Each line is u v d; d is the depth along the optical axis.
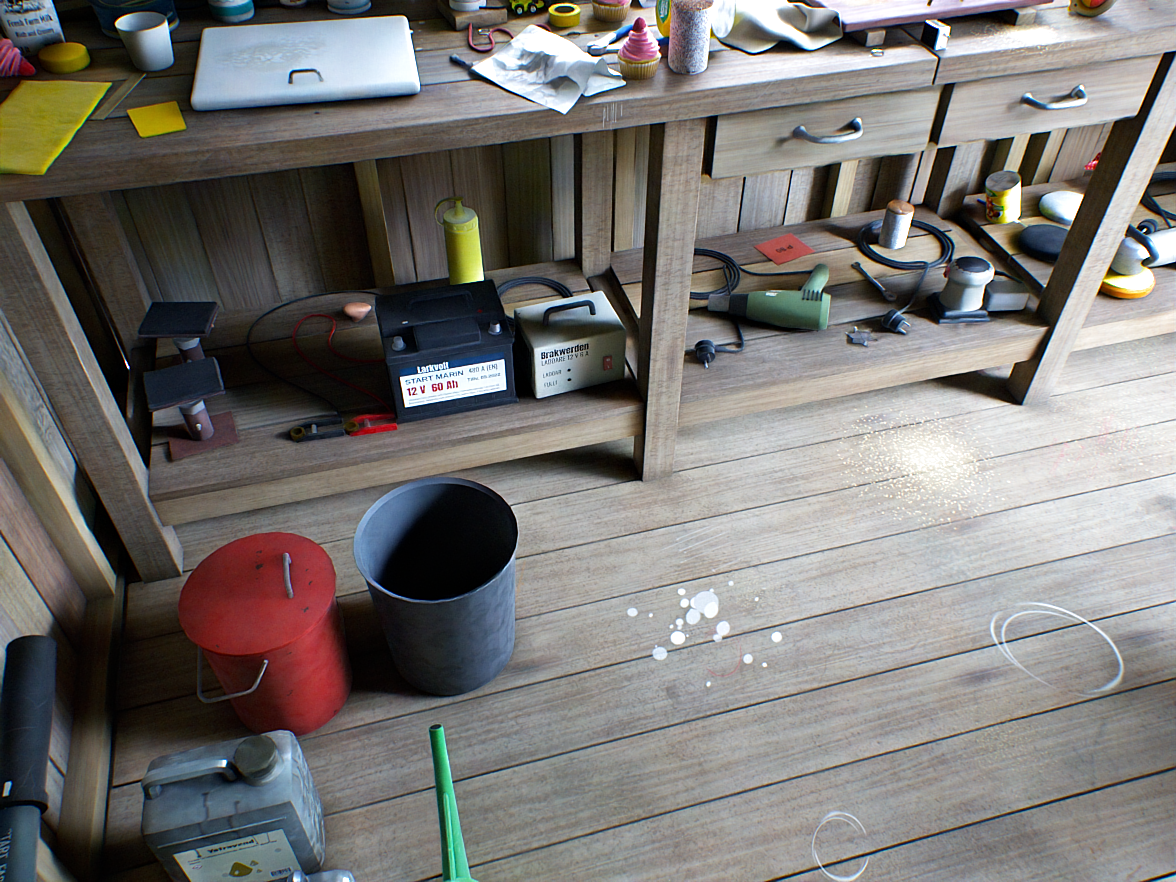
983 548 1.963
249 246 2.160
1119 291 2.173
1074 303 2.070
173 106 1.402
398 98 1.433
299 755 1.411
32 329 1.470
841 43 1.575
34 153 1.299
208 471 1.802
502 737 1.663
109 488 1.711
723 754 1.642
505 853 1.523
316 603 1.505
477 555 1.783
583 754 1.641
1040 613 1.851
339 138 1.359
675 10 1.440
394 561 1.729
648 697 1.718
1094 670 1.764
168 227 2.084
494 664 1.705
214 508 1.828
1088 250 1.974
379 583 1.691
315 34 1.535
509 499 2.053
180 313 1.912
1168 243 2.157
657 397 1.924
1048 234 2.333
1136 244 2.151
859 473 2.111
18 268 1.401
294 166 1.369
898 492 2.069
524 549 1.956
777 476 2.104
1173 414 2.247
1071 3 1.641
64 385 1.549
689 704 1.709
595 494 2.064
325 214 2.159
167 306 1.928
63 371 1.532
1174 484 2.091
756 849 1.528
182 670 1.757
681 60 1.480
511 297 2.193
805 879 1.496
